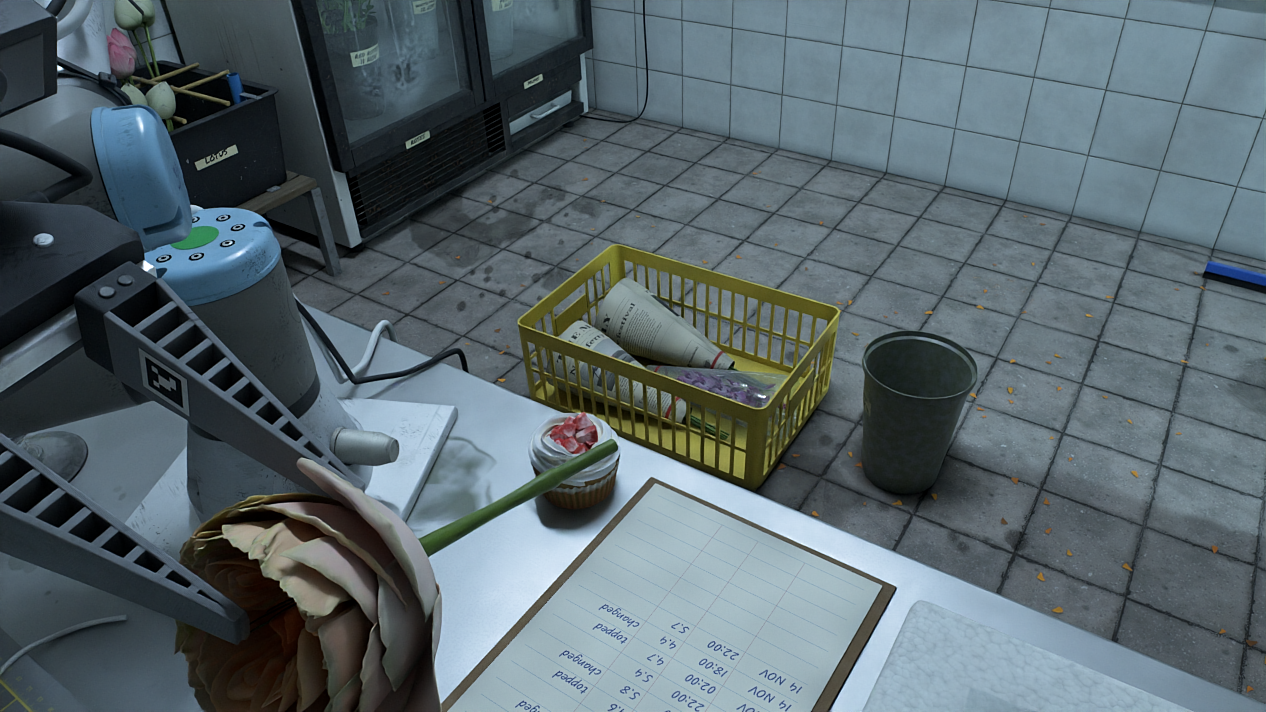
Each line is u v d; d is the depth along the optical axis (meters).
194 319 0.266
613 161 3.127
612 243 2.664
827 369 2.041
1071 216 2.707
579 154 3.184
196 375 0.255
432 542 0.274
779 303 2.022
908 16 2.669
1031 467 1.851
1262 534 1.680
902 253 2.562
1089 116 2.531
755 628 0.544
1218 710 0.491
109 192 0.355
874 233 2.660
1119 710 0.461
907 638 0.504
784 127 3.107
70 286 0.263
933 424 1.664
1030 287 2.398
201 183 2.177
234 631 0.220
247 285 0.520
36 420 0.512
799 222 2.729
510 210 2.857
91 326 0.263
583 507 0.635
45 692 0.522
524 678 0.522
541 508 0.637
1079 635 0.535
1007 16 2.513
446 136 2.832
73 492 0.222
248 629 0.224
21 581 0.596
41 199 0.293
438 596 0.238
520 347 2.258
